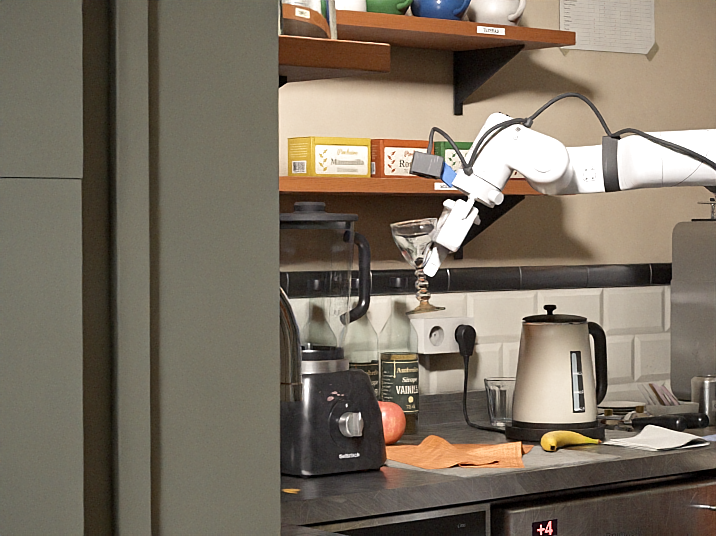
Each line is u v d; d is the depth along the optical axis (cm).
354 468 288.7
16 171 123.0
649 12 400.8
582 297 388.6
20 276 123.3
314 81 341.3
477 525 289.0
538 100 379.3
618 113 395.1
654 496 313.9
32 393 124.0
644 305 401.4
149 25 134.9
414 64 357.2
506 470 289.9
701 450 317.9
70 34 125.3
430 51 359.8
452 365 364.8
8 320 122.8
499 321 373.0
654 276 402.2
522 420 333.7
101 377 132.7
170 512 136.8
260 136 141.6
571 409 330.9
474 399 365.4
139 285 133.3
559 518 298.9
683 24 408.4
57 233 124.9
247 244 141.0
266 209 142.1
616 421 358.7
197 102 137.8
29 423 123.9
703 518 322.4
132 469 133.1
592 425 333.5
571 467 296.9
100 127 132.4
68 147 125.3
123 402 132.6
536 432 330.3
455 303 365.1
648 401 374.2
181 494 137.4
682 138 275.3
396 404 327.0
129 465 133.0
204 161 138.3
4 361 122.7
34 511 124.2
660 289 404.9
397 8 332.4
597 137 390.9
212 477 139.2
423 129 358.9
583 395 332.2
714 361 388.5
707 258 389.5
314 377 286.2
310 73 166.5
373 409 291.7
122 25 132.0
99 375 132.6
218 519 139.6
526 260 377.8
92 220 132.1
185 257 137.3
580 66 387.2
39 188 124.1
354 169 321.4
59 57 124.8
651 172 275.4
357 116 348.1
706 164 273.9
